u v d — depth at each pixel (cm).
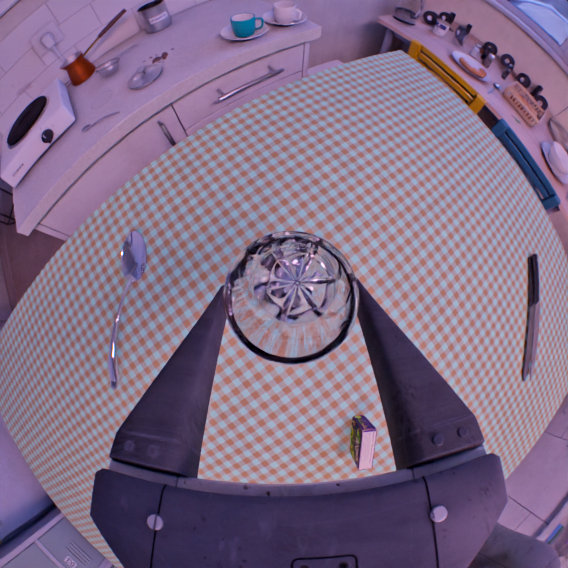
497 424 44.0
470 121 54.2
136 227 49.7
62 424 43.8
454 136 53.1
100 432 44.1
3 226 131.3
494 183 51.6
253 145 51.9
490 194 51.1
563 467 44.1
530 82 56.2
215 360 12.7
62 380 45.4
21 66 24.4
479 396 45.2
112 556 37.3
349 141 52.1
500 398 44.9
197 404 9.7
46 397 44.6
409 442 7.4
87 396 45.1
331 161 51.4
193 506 5.7
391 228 49.6
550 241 49.9
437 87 55.7
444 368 46.2
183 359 11.1
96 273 48.5
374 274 48.5
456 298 47.9
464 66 60.4
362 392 45.8
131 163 55.0
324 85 54.5
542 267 48.9
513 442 43.0
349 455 44.1
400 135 52.6
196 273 48.5
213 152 51.7
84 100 40.5
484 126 54.2
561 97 49.5
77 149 38.4
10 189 136.2
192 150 51.8
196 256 48.9
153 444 7.6
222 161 51.4
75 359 46.1
